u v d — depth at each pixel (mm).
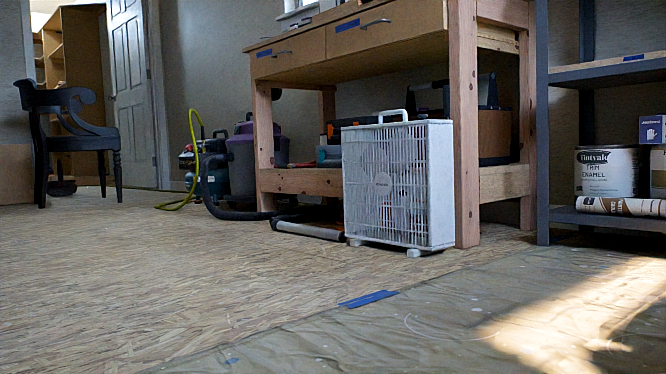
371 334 797
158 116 4339
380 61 1877
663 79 1381
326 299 1000
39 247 1730
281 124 3004
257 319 896
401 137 1421
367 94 2408
